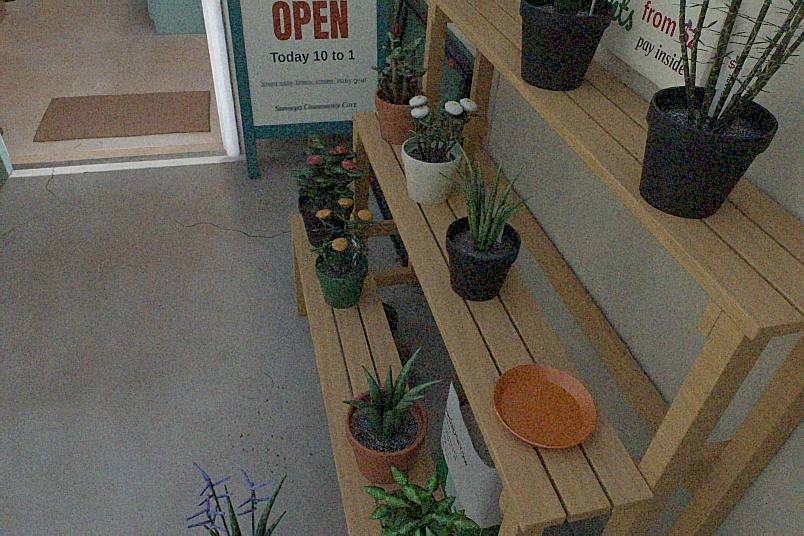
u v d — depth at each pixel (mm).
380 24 2358
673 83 878
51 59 3371
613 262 1125
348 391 1243
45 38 3607
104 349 1766
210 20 2291
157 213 2301
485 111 1608
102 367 1714
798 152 719
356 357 1315
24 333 1797
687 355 954
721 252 662
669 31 874
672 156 669
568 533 1411
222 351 1785
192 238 2193
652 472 767
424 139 1228
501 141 1560
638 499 759
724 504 865
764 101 758
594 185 1158
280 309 1934
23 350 1747
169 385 1678
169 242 2168
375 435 1045
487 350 942
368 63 2420
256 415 1617
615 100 965
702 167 657
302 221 1694
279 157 2675
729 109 683
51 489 1425
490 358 929
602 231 1149
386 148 1424
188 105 3008
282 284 2027
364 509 1047
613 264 1126
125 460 1494
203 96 3087
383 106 1375
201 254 2126
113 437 1542
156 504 1411
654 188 712
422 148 1261
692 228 695
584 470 787
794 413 731
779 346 779
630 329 1097
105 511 1391
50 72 3237
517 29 1210
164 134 2779
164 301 1934
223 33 2328
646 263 1029
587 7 992
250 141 2442
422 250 1129
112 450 1513
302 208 1526
